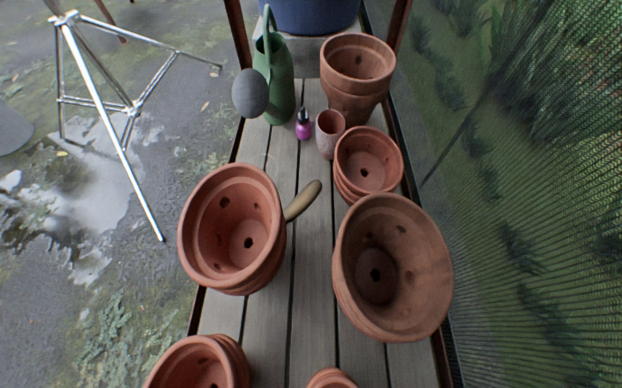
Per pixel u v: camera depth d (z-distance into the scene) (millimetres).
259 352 359
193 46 1411
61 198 810
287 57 532
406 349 361
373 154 505
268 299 402
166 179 861
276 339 369
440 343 389
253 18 1619
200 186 322
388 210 323
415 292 291
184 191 832
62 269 670
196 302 422
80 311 608
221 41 1438
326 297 405
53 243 714
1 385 510
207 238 329
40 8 1881
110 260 690
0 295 622
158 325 598
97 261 687
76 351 557
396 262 354
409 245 323
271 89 534
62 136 956
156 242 726
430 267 283
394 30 621
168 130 1004
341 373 254
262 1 703
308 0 630
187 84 1191
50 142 969
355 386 229
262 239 389
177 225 758
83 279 656
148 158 917
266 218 374
